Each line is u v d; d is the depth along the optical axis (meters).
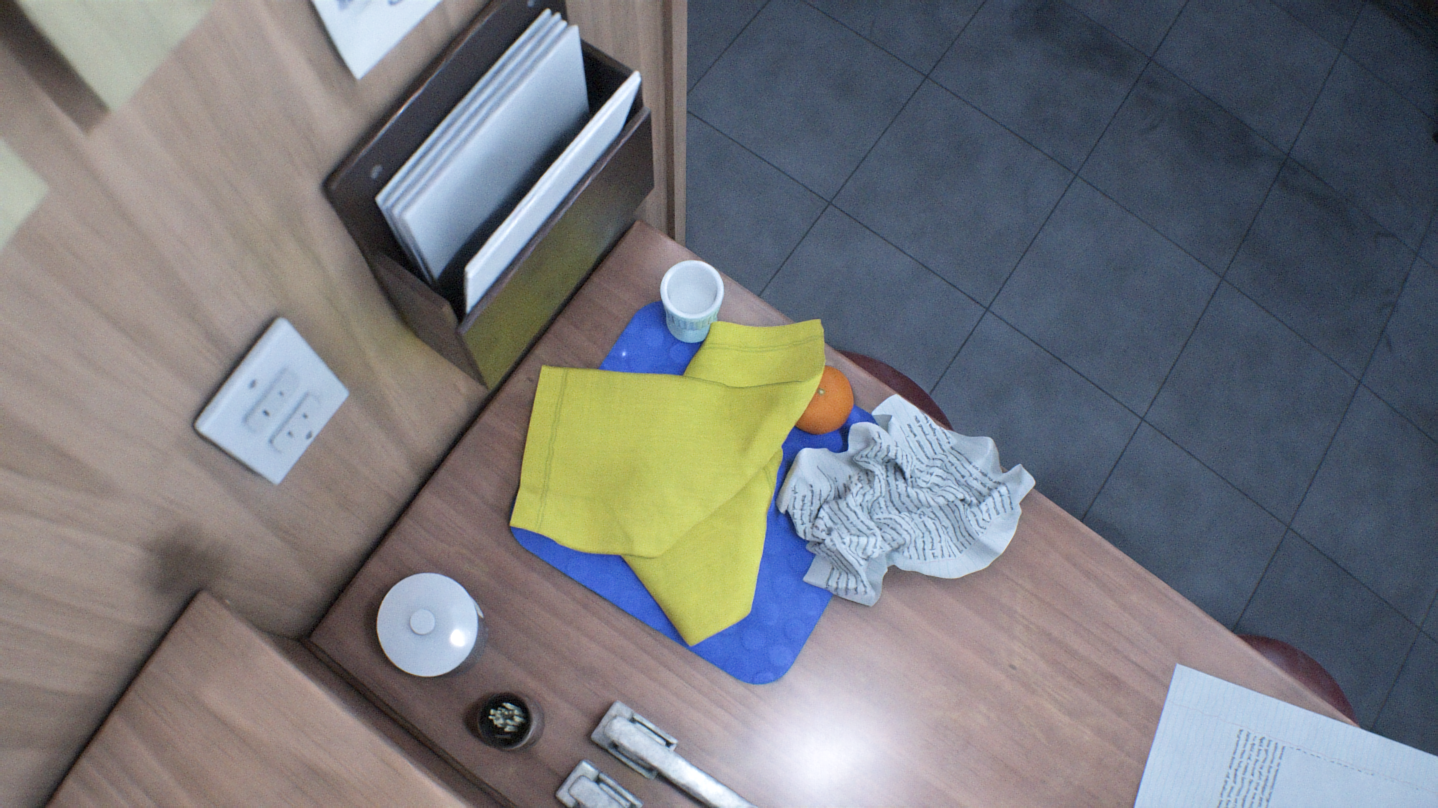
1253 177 1.911
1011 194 1.889
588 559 0.896
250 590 0.744
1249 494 1.762
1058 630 0.889
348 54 0.478
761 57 1.949
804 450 0.893
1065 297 1.843
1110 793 0.856
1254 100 1.954
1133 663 0.882
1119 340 1.826
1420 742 1.656
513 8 0.571
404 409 0.800
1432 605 1.716
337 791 0.630
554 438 0.917
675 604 0.870
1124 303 1.843
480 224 0.646
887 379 1.231
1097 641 0.887
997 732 0.868
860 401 0.935
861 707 0.872
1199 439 1.785
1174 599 0.896
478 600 0.889
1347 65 1.984
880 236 1.864
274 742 0.636
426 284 0.670
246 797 0.627
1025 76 1.951
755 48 1.953
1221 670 0.881
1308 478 1.770
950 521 0.907
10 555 0.473
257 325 0.561
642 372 0.935
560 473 0.910
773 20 1.969
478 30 0.555
